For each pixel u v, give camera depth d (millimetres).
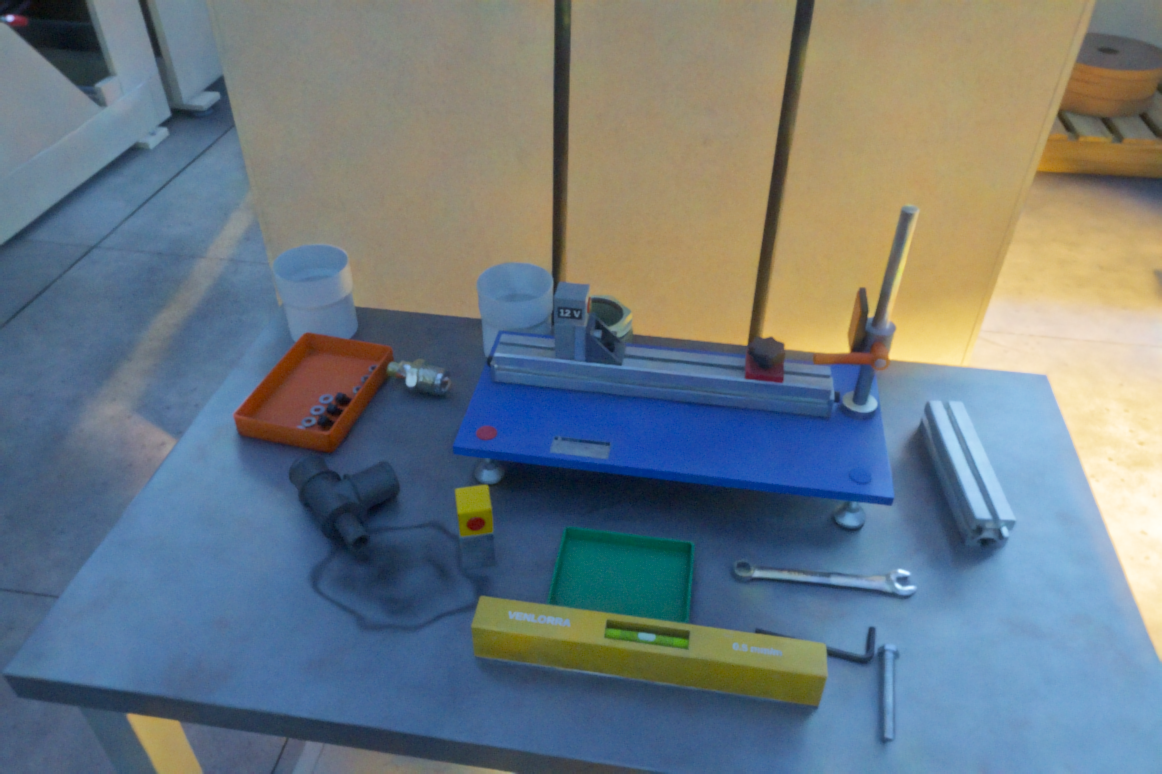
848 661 813
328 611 851
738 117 1280
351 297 1175
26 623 1806
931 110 1233
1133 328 2624
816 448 939
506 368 1019
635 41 1239
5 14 4512
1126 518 2047
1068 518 951
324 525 893
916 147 1267
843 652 813
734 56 1230
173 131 3642
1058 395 2384
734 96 1263
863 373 951
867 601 865
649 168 1348
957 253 1354
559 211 1259
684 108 1284
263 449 1023
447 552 908
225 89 3994
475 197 1424
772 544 919
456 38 1275
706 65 1243
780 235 1381
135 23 3416
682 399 993
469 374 1132
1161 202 3226
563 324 962
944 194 1302
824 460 925
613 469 922
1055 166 3399
